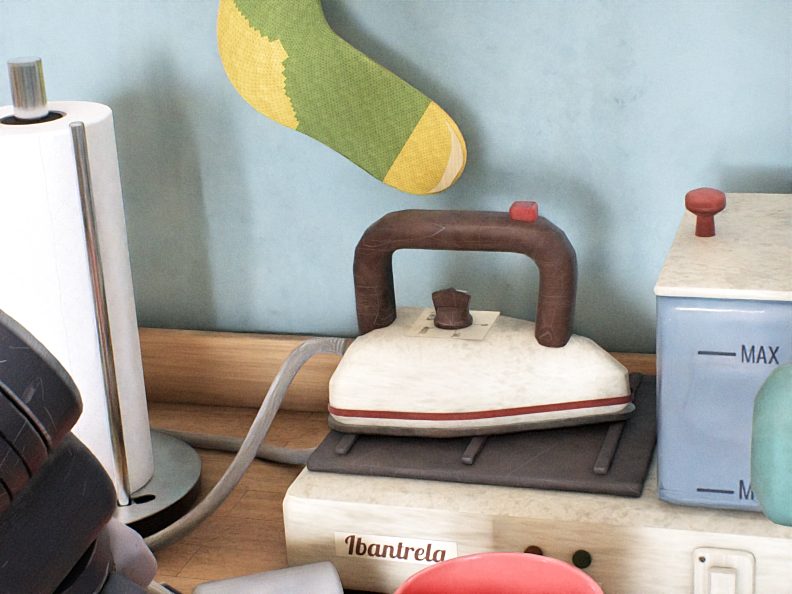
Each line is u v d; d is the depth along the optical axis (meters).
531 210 0.926
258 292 1.223
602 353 0.949
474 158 1.135
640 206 1.110
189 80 1.180
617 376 0.944
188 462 1.098
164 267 1.240
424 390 0.938
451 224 0.938
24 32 1.207
